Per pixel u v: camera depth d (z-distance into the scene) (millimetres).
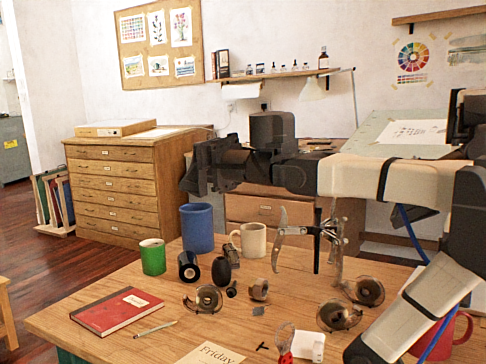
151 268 1445
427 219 2912
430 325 662
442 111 2564
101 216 3917
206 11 3513
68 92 4586
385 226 3097
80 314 1244
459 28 2525
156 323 1190
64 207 4188
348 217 2901
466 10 2418
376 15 2771
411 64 2723
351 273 1317
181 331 1141
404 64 2747
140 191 3511
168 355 1054
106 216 3872
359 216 3042
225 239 1675
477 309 1050
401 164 634
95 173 3804
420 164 619
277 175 756
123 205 3688
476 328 1012
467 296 1086
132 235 3722
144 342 1115
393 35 2742
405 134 2470
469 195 557
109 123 3910
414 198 623
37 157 4466
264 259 1475
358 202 2991
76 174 3977
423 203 615
